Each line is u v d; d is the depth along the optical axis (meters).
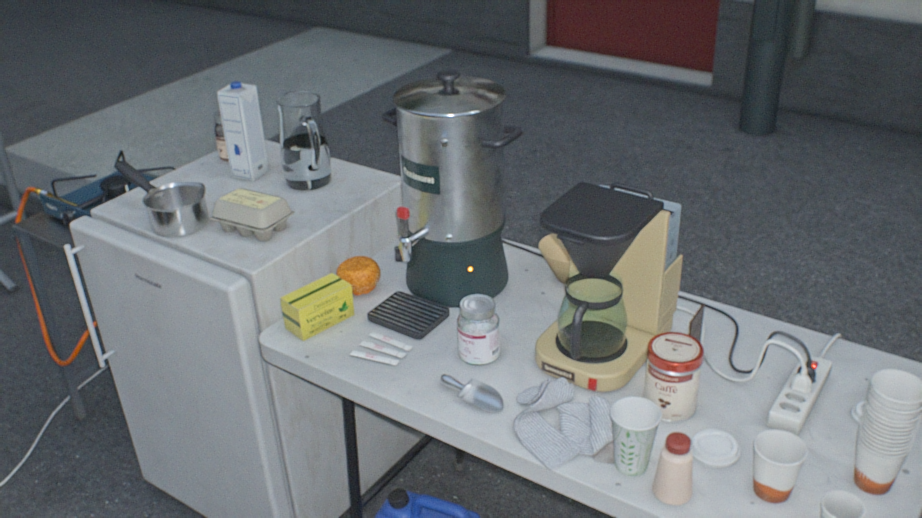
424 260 1.854
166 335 2.003
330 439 2.191
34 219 2.432
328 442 2.188
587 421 1.538
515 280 1.957
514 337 1.774
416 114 1.672
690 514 1.358
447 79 1.710
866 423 1.327
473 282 1.851
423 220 1.794
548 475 1.465
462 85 1.739
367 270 1.885
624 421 1.448
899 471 1.352
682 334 1.547
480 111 1.668
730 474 1.427
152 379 2.142
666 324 1.727
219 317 1.837
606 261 1.529
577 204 1.563
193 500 2.318
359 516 2.041
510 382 1.652
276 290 1.883
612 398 1.602
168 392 2.123
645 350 1.659
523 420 1.550
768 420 1.510
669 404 1.522
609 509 1.417
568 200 1.578
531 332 1.786
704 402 1.582
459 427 1.550
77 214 2.332
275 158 2.300
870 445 1.328
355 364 1.717
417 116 1.678
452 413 1.583
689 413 1.540
